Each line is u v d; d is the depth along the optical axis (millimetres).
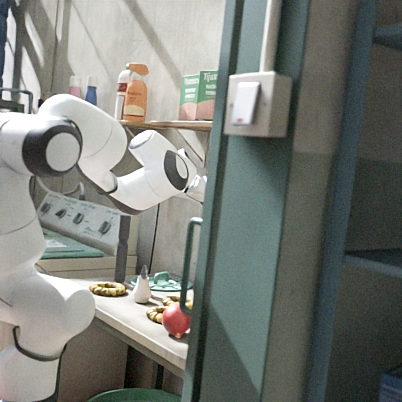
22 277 1051
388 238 872
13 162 930
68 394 1987
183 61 2031
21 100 3327
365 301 860
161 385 2012
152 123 1860
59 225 2407
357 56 734
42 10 3112
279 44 744
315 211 767
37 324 1001
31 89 3205
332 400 846
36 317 1000
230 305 804
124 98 2132
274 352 758
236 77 757
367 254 764
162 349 1248
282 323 759
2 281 1014
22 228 951
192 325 874
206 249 852
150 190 1272
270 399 766
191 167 1396
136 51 2295
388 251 811
